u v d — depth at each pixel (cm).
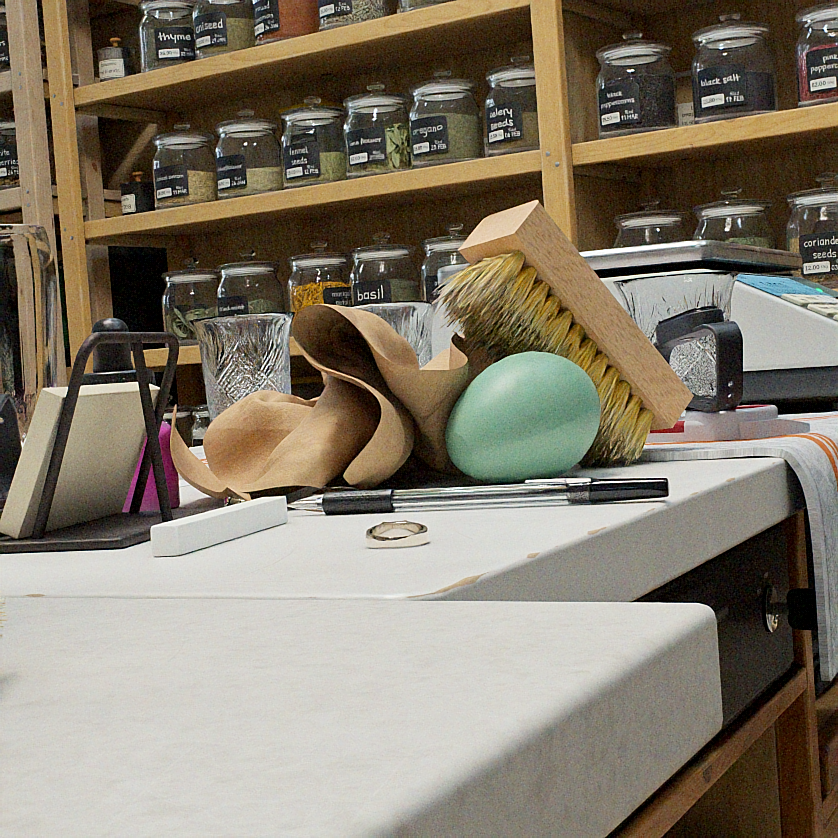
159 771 22.2
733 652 77.1
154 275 324.2
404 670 28.2
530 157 239.3
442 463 71.2
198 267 319.8
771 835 92.9
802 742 91.7
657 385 74.1
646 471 69.4
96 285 308.9
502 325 71.2
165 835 19.0
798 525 91.1
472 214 281.1
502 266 70.0
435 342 122.1
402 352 70.6
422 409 67.8
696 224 256.5
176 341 60.5
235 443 72.6
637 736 28.1
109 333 54.8
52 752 23.8
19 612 39.2
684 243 113.0
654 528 53.7
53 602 40.6
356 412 66.0
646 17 258.9
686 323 80.4
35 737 24.9
